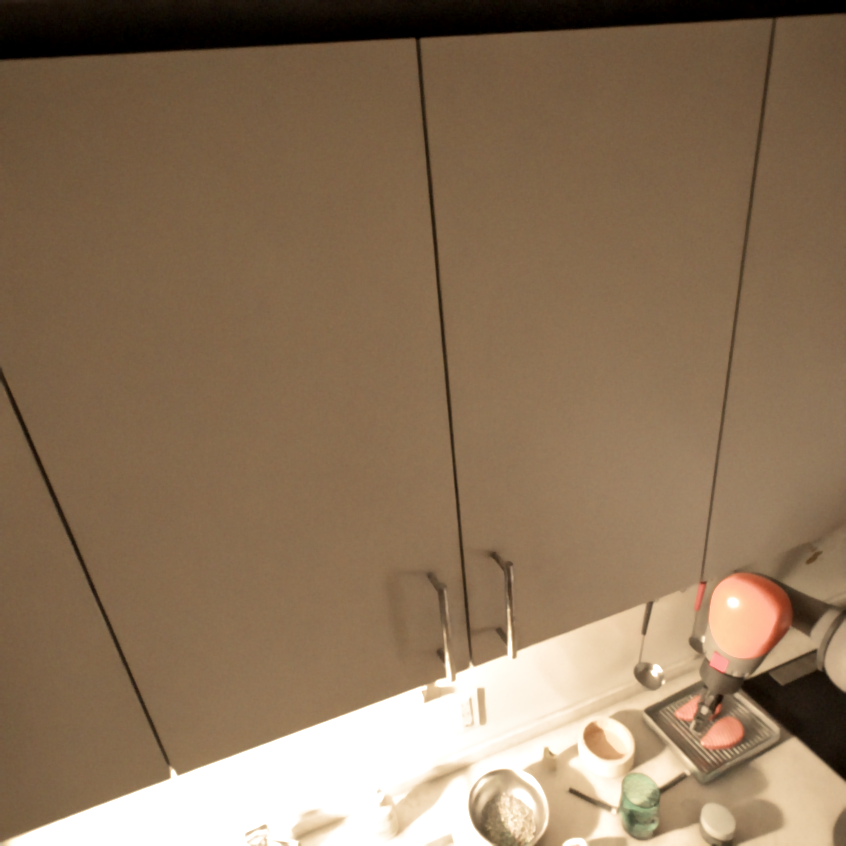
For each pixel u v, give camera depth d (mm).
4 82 386
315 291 504
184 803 1115
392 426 578
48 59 389
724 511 801
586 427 663
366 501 599
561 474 676
